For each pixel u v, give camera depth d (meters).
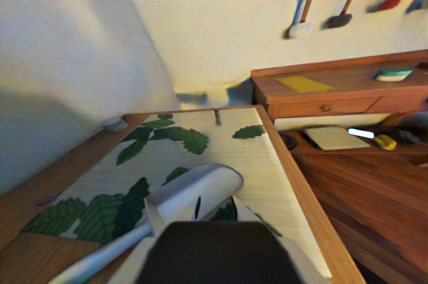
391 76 0.452
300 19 0.557
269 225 0.137
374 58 0.671
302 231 0.129
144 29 0.663
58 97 0.316
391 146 0.814
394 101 0.475
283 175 0.184
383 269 0.522
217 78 0.863
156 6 0.594
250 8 0.575
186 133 0.313
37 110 0.281
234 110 0.387
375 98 0.471
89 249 0.141
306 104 0.517
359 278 0.102
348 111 0.529
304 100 0.479
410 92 0.421
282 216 0.142
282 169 0.193
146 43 0.673
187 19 0.623
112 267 0.126
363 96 0.447
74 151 0.314
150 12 0.613
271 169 0.195
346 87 0.468
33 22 0.281
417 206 0.680
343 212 0.700
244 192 0.170
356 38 0.632
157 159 0.248
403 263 0.528
